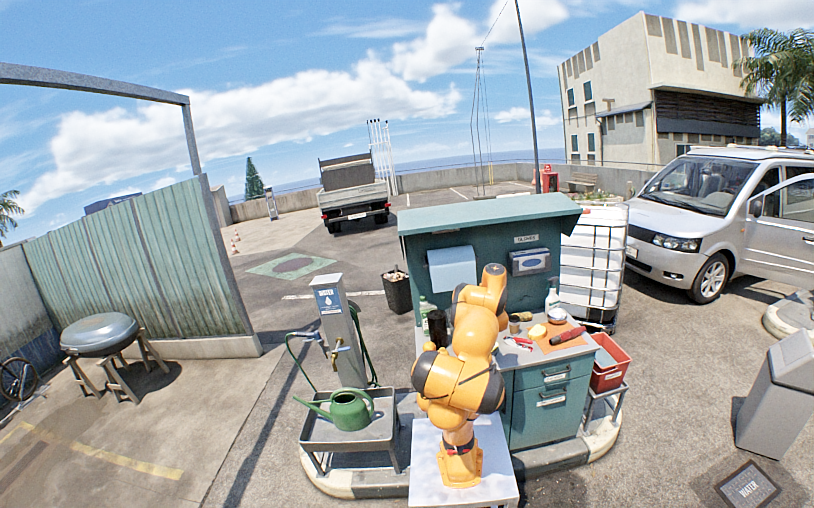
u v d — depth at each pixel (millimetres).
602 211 3023
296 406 2443
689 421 1512
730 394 1547
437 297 1737
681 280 2691
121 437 1929
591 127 14143
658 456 1377
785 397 903
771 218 2072
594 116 13576
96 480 1417
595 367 1527
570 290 2862
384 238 7904
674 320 2631
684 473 1193
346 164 11396
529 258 1591
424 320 1650
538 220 1598
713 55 7783
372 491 1532
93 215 2638
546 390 1405
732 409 1425
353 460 1718
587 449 1495
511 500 824
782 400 918
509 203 1503
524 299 1755
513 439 1528
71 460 1525
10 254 2486
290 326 3927
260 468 1795
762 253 2231
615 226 2347
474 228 1609
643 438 1545
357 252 6989
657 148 9443
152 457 1775
